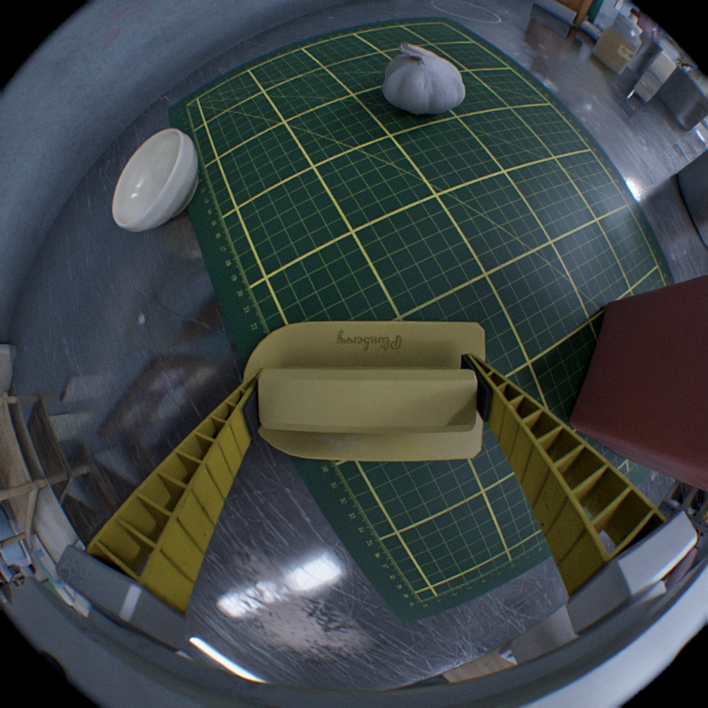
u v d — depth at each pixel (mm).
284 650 143
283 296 147
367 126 148
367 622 140
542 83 144
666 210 132
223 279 150
